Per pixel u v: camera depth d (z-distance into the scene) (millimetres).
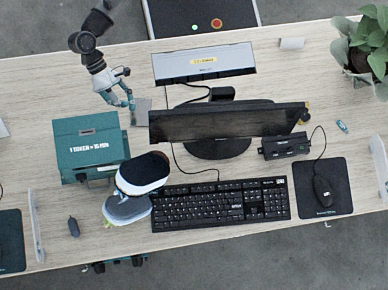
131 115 2491
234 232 2473
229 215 2468
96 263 2500
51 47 3448
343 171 2588
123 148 2219
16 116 2425
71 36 2270
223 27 3360
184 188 2445
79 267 3047
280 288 3393
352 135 2627
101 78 2294
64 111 2458
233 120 2236
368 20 2408
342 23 2536
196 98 2546
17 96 2441
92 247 2377
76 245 2369
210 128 2290
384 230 3546
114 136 2221
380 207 2586
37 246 2346
